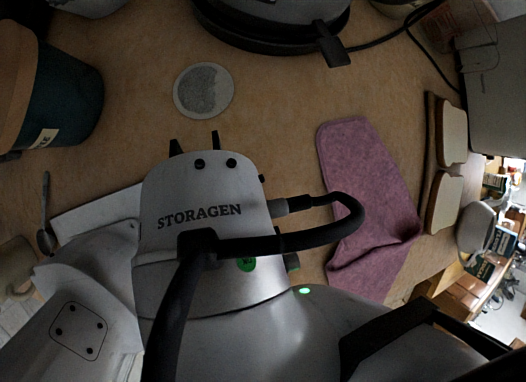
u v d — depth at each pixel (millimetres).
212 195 77
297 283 220
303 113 173
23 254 118
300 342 56
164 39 131
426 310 55
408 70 179
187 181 78
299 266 86
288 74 161
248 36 129
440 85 193
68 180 142
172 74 143
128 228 155
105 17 104
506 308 904
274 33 135
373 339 51
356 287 219
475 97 172
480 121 176
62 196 144
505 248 410
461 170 243
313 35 141
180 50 138
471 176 257
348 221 53
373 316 64
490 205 228
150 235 69
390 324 55
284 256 87
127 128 147
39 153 123
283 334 53
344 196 89
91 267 98
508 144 131
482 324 965
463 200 265
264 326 50
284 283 68
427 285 1570
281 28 120
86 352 55
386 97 183
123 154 152
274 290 61
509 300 973
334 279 211
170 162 84
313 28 124
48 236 131
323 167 186
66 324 57
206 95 150
